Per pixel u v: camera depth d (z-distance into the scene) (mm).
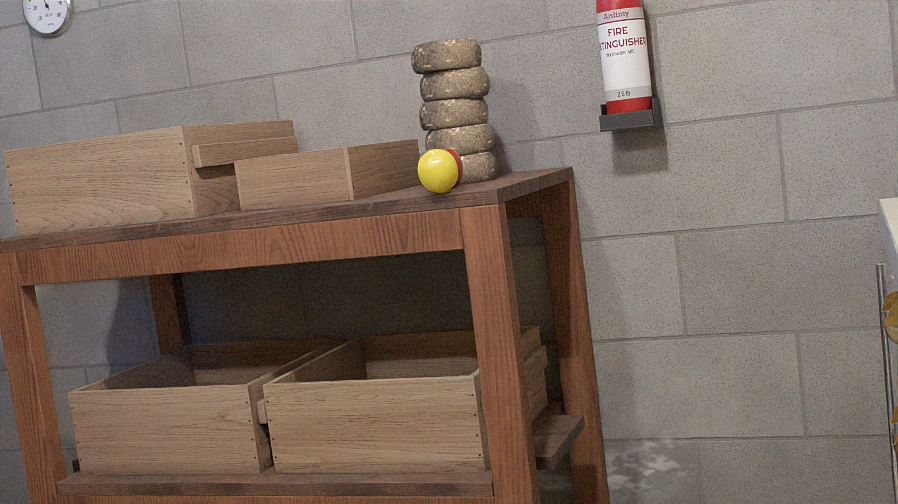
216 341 2399
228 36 2277
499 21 2072
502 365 1636
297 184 1812
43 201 1942
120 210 1888
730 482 2049
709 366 2031
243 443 1871
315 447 1822
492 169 1873
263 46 2252
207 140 1893
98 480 1953
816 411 1976
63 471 1999
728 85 1945
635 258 2049
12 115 2500
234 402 1865
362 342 2199
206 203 1874
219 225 1773
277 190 1827
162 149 1840
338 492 1770
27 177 1946
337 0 2180
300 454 1835
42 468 1975
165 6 2319
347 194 1783
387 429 1771
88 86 2416
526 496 1654
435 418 1738
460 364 2132
